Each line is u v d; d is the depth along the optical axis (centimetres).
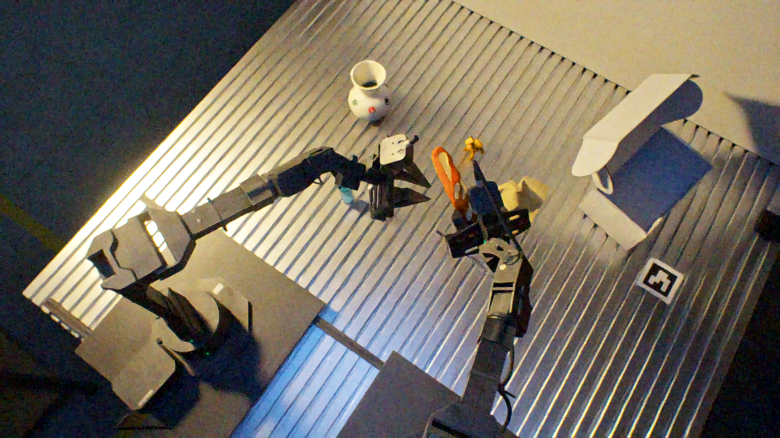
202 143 134.6
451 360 114.2
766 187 128.2
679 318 117.0
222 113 137.7
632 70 132.9
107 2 259.5
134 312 116.2
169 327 96.7
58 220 217.6
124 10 257.5
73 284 121.4
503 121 135.9
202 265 120.0
